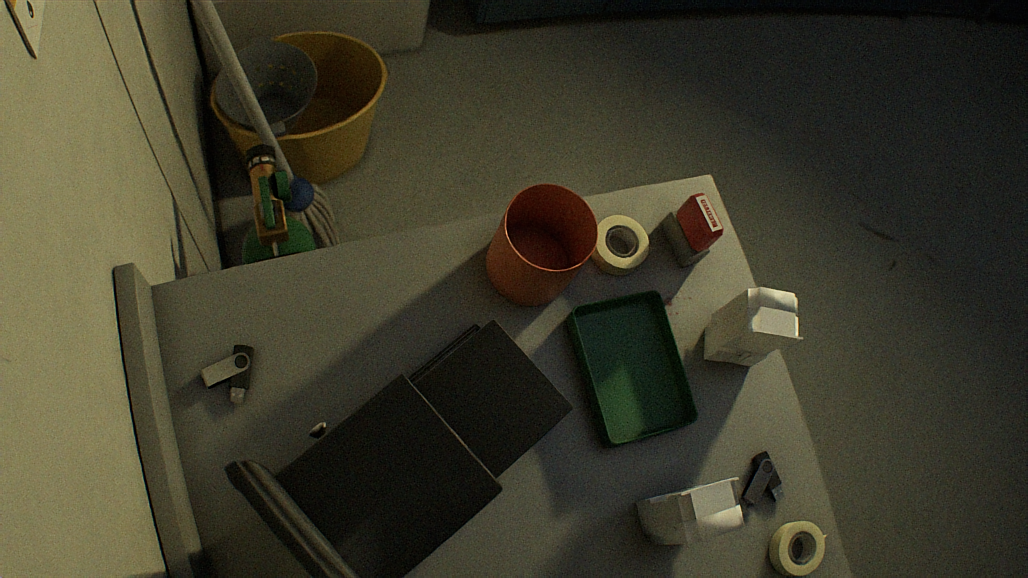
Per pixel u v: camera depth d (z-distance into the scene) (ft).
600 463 2.067
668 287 2.322
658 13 6.779
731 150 6.334
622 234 2.322
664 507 1.853
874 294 6.136
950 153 7.132
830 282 6.064
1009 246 6.874
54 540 0.920
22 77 1.164
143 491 1.556
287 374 1.967
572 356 2.169
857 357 5.851
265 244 2.951
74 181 1.509
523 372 1.722
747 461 2.161
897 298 6.186
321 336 2.029
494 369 1.709
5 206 1.029
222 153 5.295
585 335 2.188
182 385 1.883
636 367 2.185
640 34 6.614
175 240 2.966
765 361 2.301
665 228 2.368
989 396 6.061
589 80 6.268
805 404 5.577
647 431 2.117
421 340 2.089
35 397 1.022
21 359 0.995
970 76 7.828
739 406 2.224
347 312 2.071
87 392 1.329
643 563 1.980
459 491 1.289
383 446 1.286
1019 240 6.962
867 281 6.169
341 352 2.025
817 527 2.060
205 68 5.530
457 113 5.857
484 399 1.679
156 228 2.551
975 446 5.816
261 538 1.784
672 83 6.469
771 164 6.386
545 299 2.153
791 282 5.967
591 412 2.118
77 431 1.201
